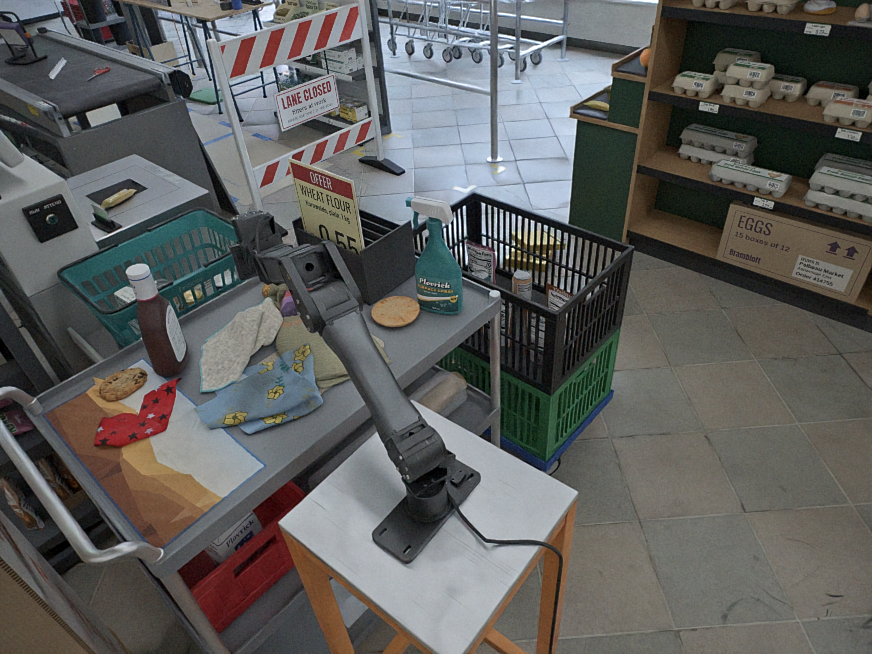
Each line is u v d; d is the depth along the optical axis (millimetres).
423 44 6177
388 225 1458
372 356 897
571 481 2023
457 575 855
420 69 5549
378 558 883
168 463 1085
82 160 2777
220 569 1124
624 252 1706
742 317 2609
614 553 1818
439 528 911
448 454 887
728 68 2329
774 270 2594
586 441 2148
